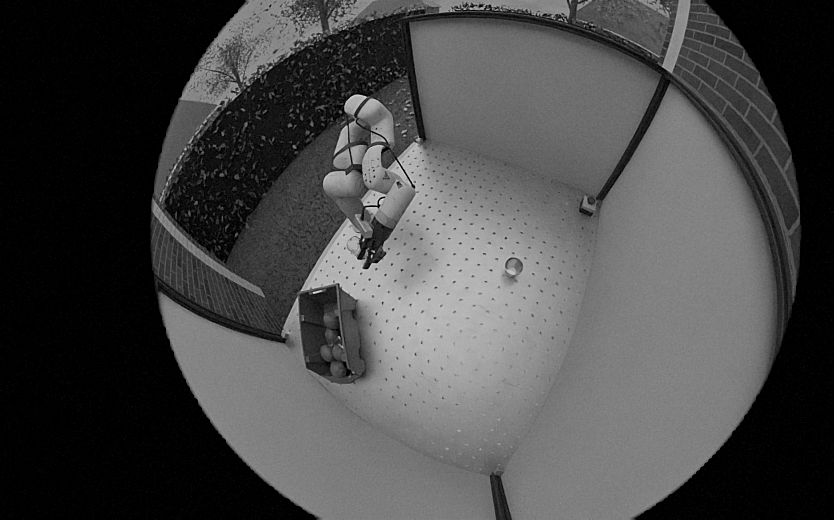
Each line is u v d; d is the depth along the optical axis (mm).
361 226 543
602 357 416
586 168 890
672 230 333
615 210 743
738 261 116
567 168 948
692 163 276
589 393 369
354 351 595
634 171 631
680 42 289
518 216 930
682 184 316
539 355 650
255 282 1349
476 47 620
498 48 595
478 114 917
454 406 557
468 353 658
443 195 982
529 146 951
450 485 288
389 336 675
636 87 466
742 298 89
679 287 255
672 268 297
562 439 318
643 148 574
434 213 933
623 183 723
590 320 600
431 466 374
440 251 845
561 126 782
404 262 819
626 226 599
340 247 843
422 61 747
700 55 194
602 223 858
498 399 572
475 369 639
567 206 964
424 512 129
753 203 89
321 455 179
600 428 240
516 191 999
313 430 256
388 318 708
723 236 163
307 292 583
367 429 439
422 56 722
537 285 780
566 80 601
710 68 173
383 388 572
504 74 690
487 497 248
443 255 837
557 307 736
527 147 961
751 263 85
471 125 991
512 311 733
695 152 262
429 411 542
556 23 404
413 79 830
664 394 157
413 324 703
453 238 874
